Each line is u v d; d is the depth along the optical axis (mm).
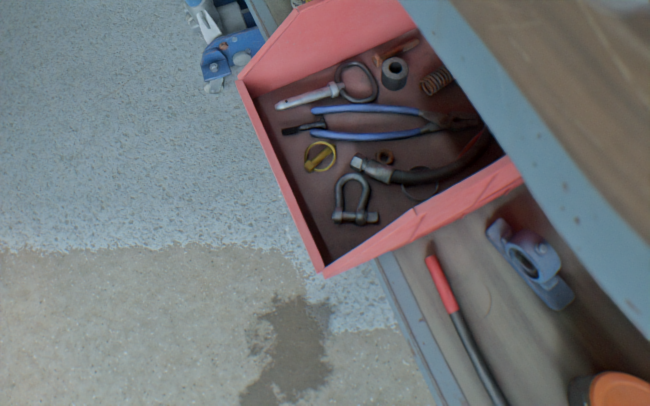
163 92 1187
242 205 946
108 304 850
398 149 649
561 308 494
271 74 739
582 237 161
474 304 535
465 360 494
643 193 115
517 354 485
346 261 487
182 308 821
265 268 844
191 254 896
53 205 1032
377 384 649
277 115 738
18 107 1255
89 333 812
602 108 122
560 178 167
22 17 1504
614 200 127
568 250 543
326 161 667
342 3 676
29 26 1466
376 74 743
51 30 1431
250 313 788
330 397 653
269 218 914
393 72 732
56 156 1124
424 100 690
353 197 619
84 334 812
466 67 229
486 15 178
